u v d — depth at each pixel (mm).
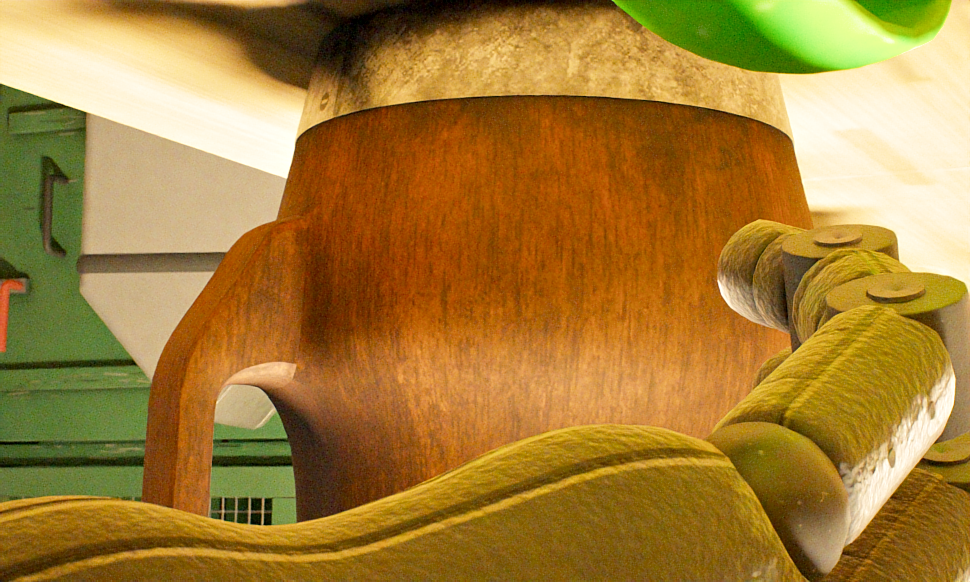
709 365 381
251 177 2836
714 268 383
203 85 483
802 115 507
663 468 175
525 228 375
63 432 3479
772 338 392
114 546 151
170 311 2834
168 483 382
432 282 378
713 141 393
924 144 543
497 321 373
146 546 152
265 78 474
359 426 391
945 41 431
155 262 2841
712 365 381
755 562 175
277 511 3259
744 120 402
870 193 621
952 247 734
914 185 606
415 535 164
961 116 507
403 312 380
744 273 259
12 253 3584
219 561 154
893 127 521
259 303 391
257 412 3044
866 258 238
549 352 372
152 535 154
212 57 454
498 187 379
